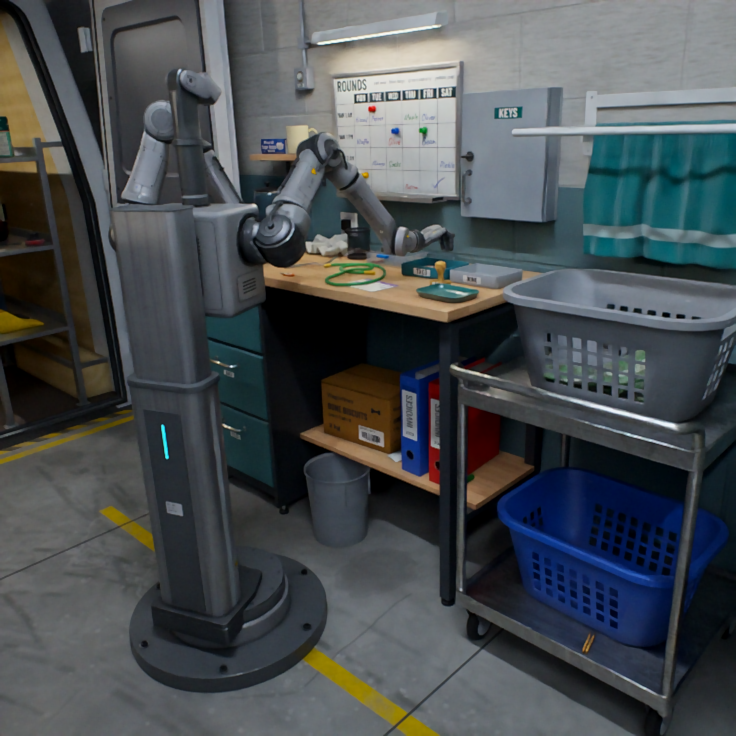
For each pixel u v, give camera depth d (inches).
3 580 86.74
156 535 68.78
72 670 71.81
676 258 64.95
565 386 61.37
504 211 79.41
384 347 103.01
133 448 121.50
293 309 92.86
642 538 78.65
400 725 63.84
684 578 53.41
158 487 66.43
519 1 74.98
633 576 58.95
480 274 80.45
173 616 70.71
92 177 130.48
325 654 72.73
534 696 66.52
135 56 111.14
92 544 93.64
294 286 81.32
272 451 95.72
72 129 127.42
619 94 69.88
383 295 73.36
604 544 79.31
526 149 75.52
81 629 77.69
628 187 66.14
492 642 73.56
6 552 92.54
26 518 100.56
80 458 118.49
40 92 130.67
